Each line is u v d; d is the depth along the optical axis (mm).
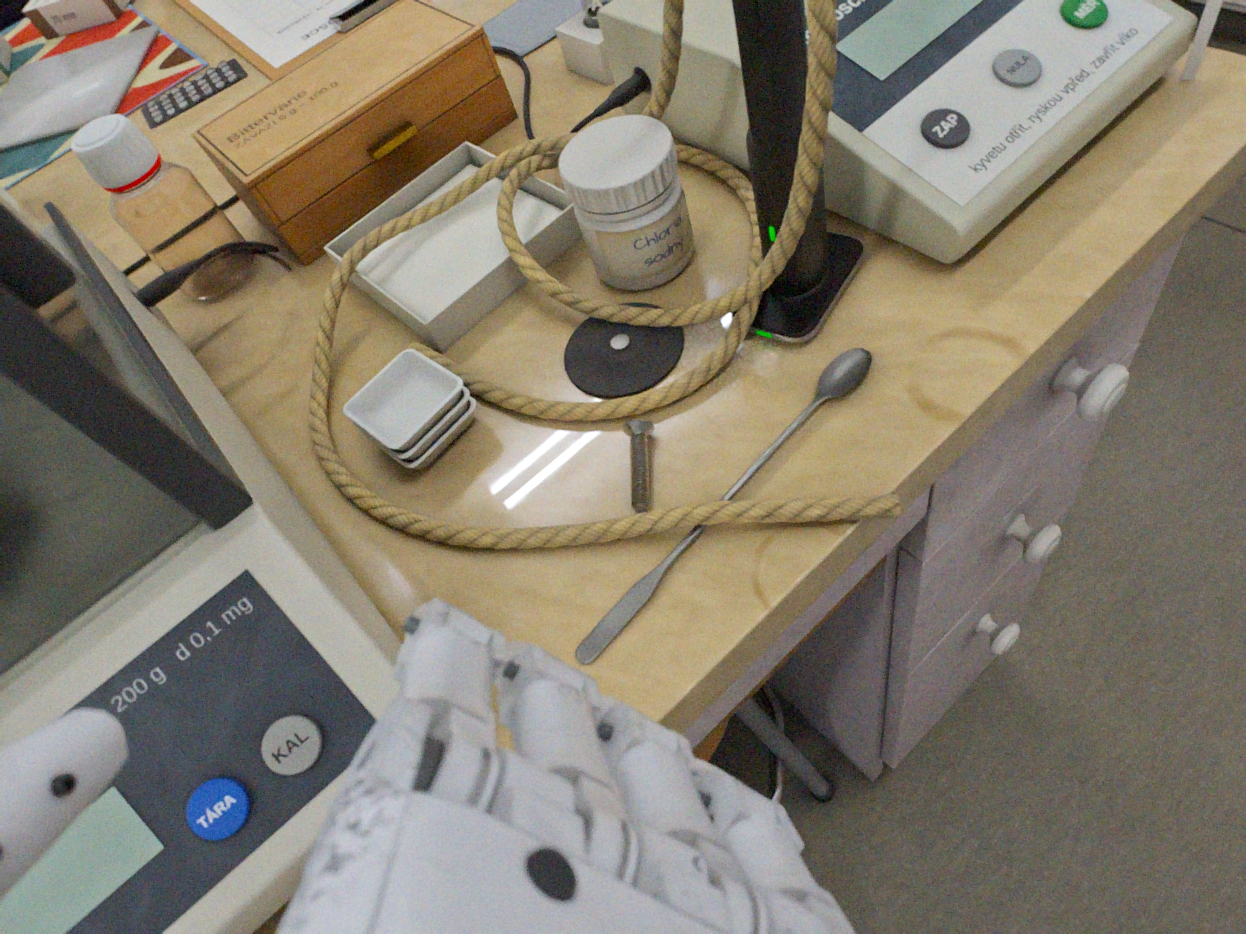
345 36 512
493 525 347
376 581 345
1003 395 337
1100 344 475
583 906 77
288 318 463
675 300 398
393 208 473
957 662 785
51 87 722
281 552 260
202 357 461
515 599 324
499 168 454
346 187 476
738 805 134
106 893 235
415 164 497
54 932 231
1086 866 897
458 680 111
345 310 455
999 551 618
